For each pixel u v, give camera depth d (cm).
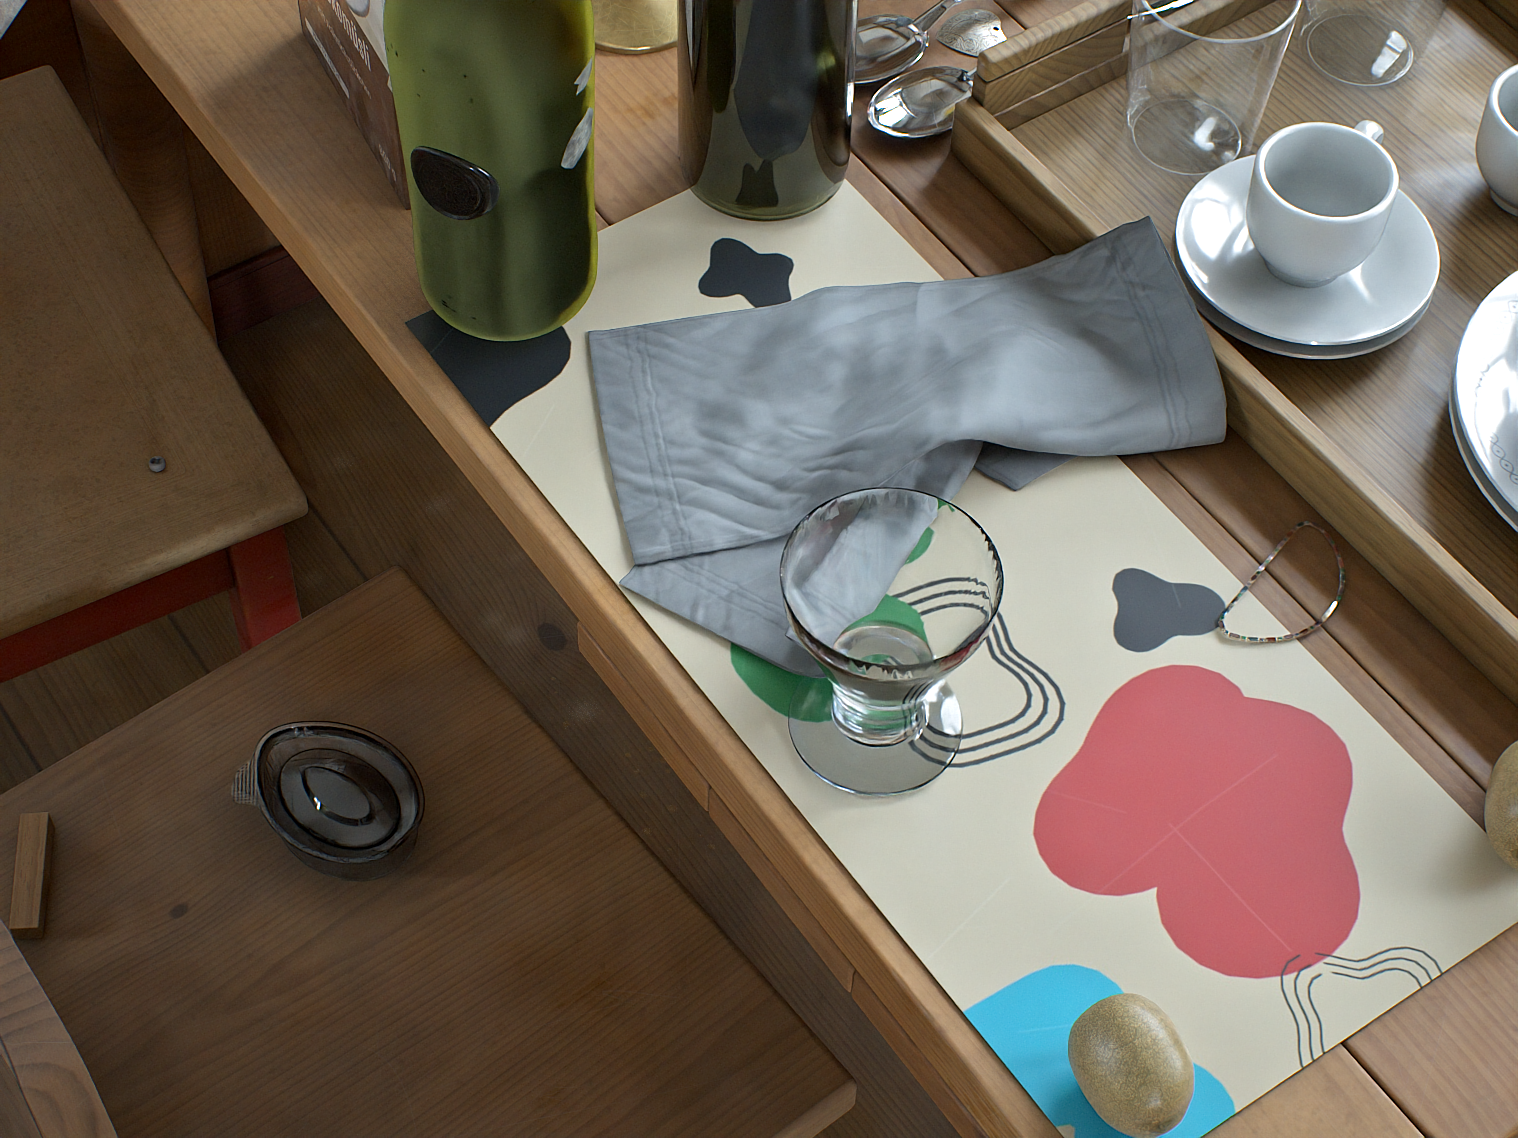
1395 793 103.9
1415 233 118.0
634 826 189.6
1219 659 107.5
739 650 107.2
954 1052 97.0
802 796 103.1
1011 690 106.4
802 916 104.5
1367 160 115.2
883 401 113.8
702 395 114.8
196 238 194.4
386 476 208.1
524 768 138.6
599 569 109.6
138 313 156.9
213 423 152.0
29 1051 88.4
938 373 113.6
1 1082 94.0
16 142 165.2
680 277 119.4
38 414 152.1
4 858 134.5
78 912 132.8
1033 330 116.4
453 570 202.8
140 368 154.3
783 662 106.5
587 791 137.8
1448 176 123.6
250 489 149.2
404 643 143.1
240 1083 127.4
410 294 118.6
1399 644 108.4
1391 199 112.6
